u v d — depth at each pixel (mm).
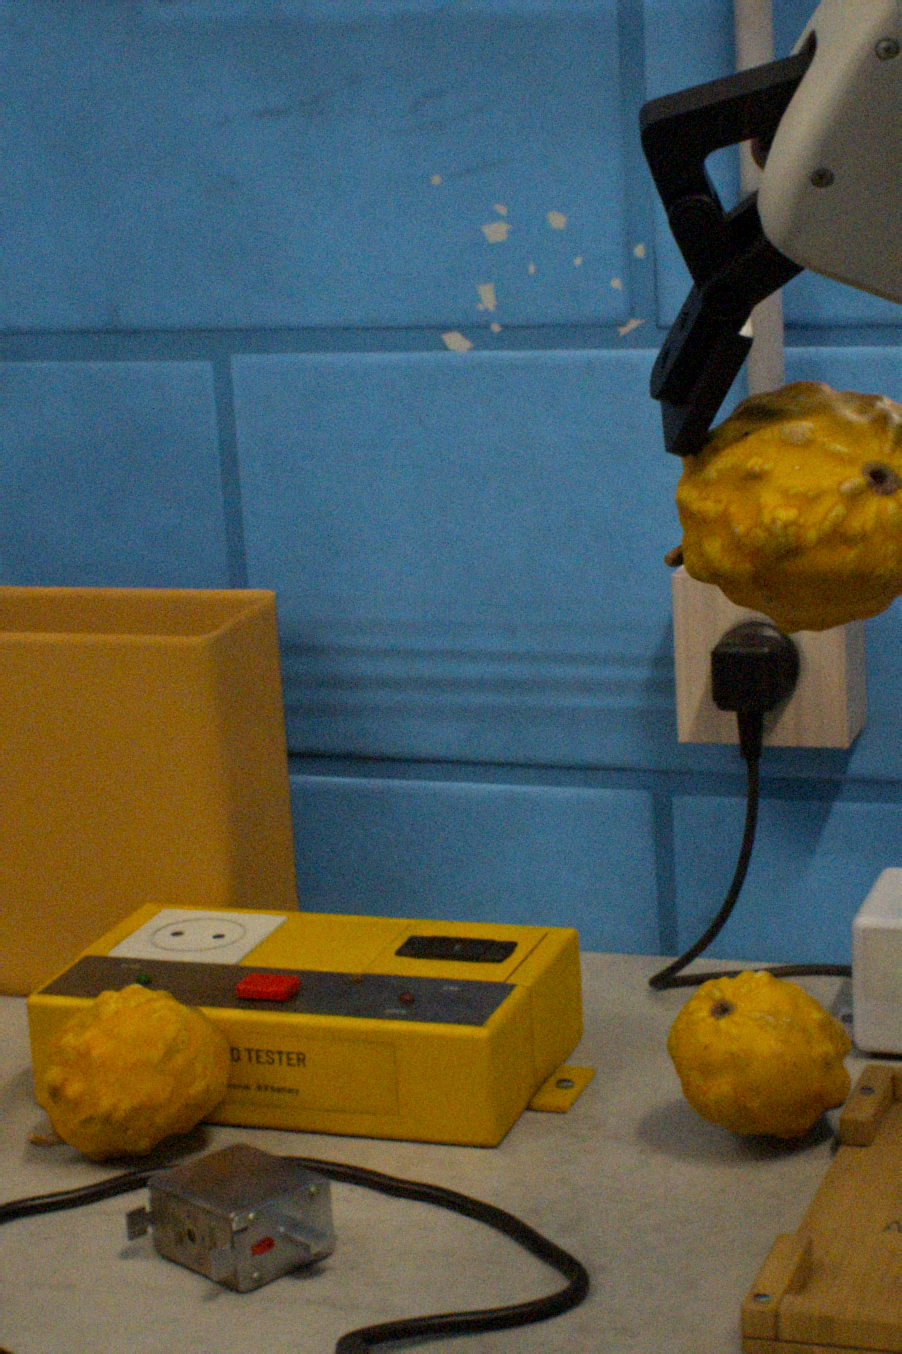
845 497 707
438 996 1141
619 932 1323
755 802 1218
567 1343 960
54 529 1367
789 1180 1074
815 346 1228
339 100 1267
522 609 1299
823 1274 984
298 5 1263
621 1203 1063
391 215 1273
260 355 1311
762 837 1290
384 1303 996
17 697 1270
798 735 1226
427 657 1320
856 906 1284
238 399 1318
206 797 1253
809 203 674
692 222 697
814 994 1258
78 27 1299
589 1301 988
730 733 1236
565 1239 1037
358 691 1335
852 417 720
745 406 739
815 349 1227
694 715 1239
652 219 1236
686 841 1302
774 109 682
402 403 1293
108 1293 1015
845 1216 1027
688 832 1301
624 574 1279
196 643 1237
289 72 1272
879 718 1258
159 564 1353
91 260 1325
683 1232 1036
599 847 1316
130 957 1208
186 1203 1018
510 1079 1127
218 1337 978
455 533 1300
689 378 726
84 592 1344
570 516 1280
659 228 1235
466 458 1289
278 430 1315
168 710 1248
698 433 726
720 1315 973
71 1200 1084
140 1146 1105
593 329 1257
